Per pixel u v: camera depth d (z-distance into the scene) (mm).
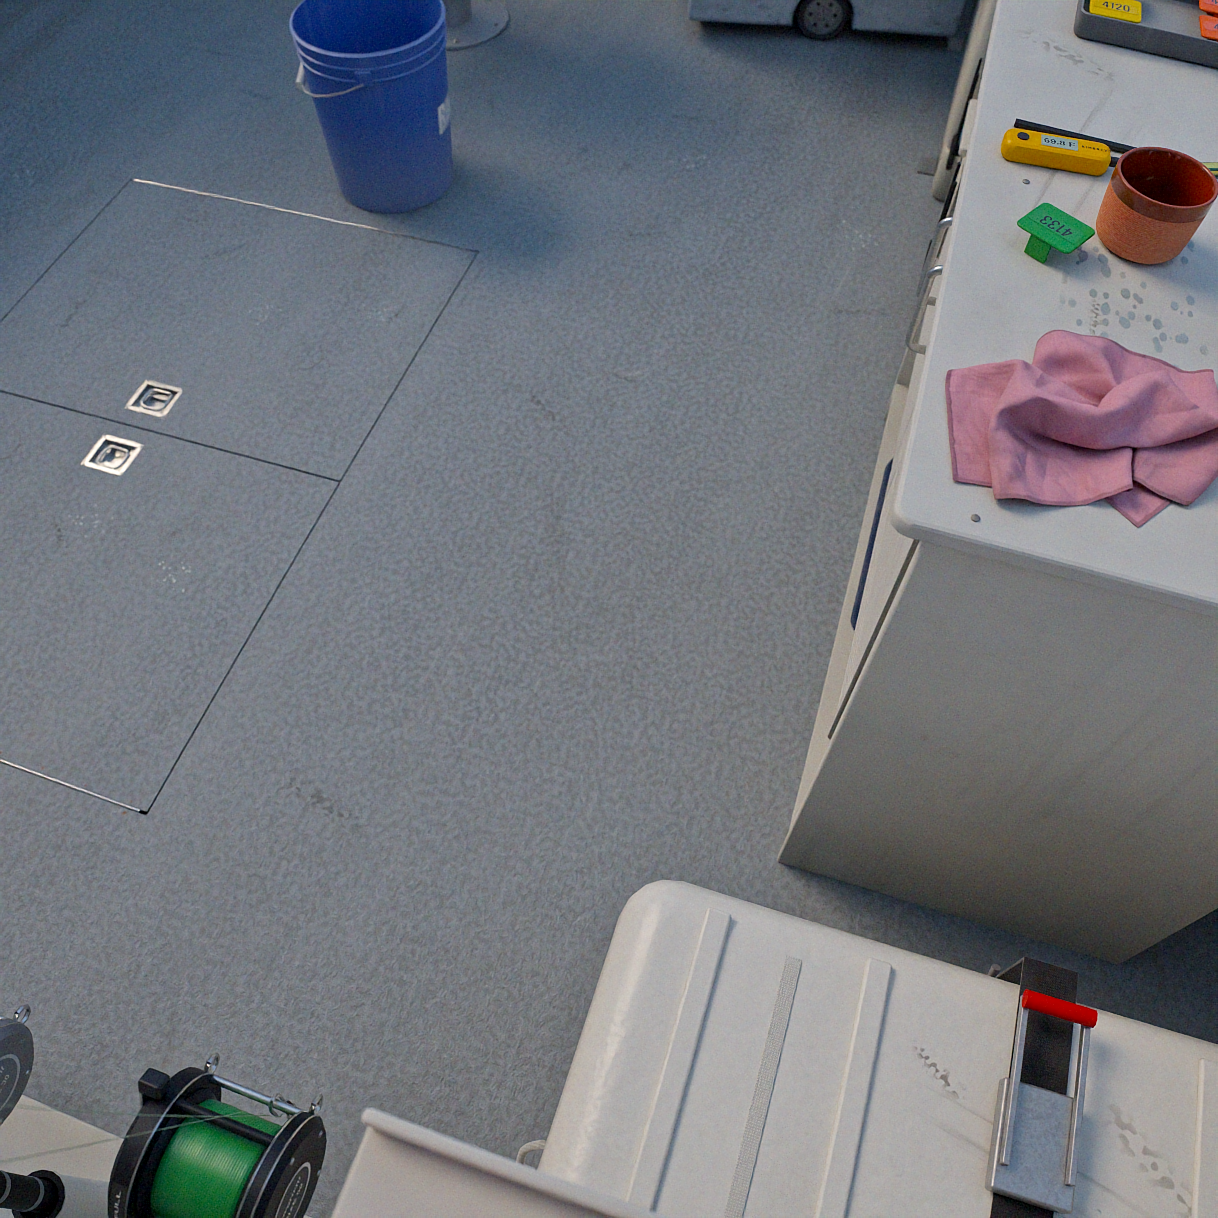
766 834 1467
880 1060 879
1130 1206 816
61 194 2249
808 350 1986
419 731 1551
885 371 1957
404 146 2070
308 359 1968
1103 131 1040
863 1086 862
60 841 1454
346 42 2119
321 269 2108
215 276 2097
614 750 1536
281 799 1492
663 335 2005
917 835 1231
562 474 1818
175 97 2451
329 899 1414
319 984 1353
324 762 1523
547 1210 492
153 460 1833
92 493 1793
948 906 1384
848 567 1714
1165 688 849
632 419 1888
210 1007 1335
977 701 955
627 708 1574
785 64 2528
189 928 1390
